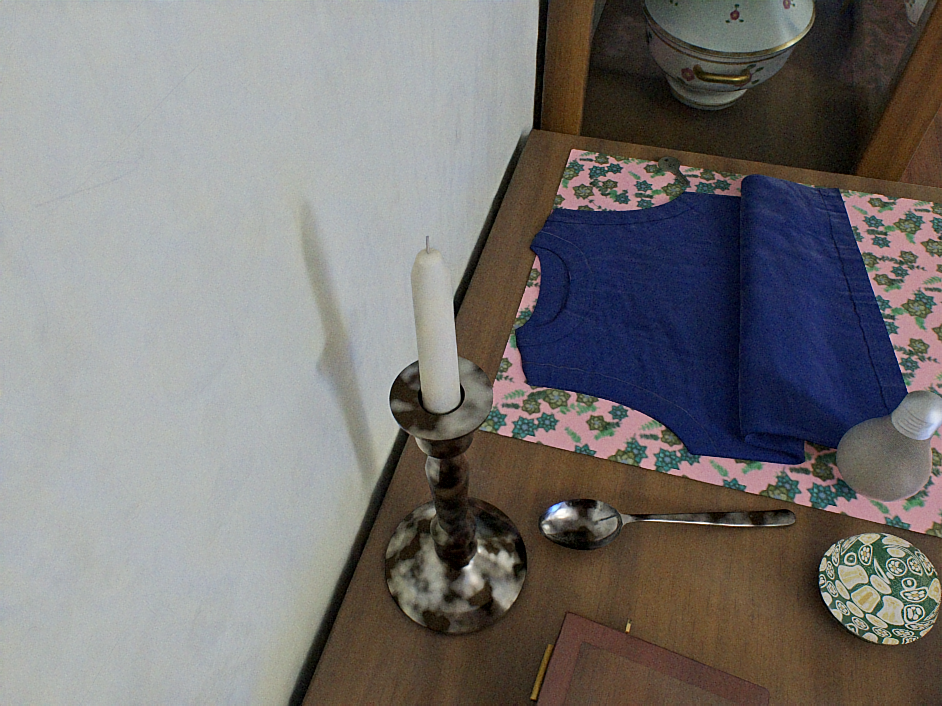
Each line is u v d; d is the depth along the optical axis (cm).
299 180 34.5
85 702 26.8
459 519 45.3
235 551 36.0
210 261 28.6
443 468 40.2
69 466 23.4
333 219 39.1
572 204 76.5
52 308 21.3
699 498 55.3
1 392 20.2
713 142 99.5
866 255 71.0
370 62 39.7
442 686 47.3
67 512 23.7
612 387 61.2
